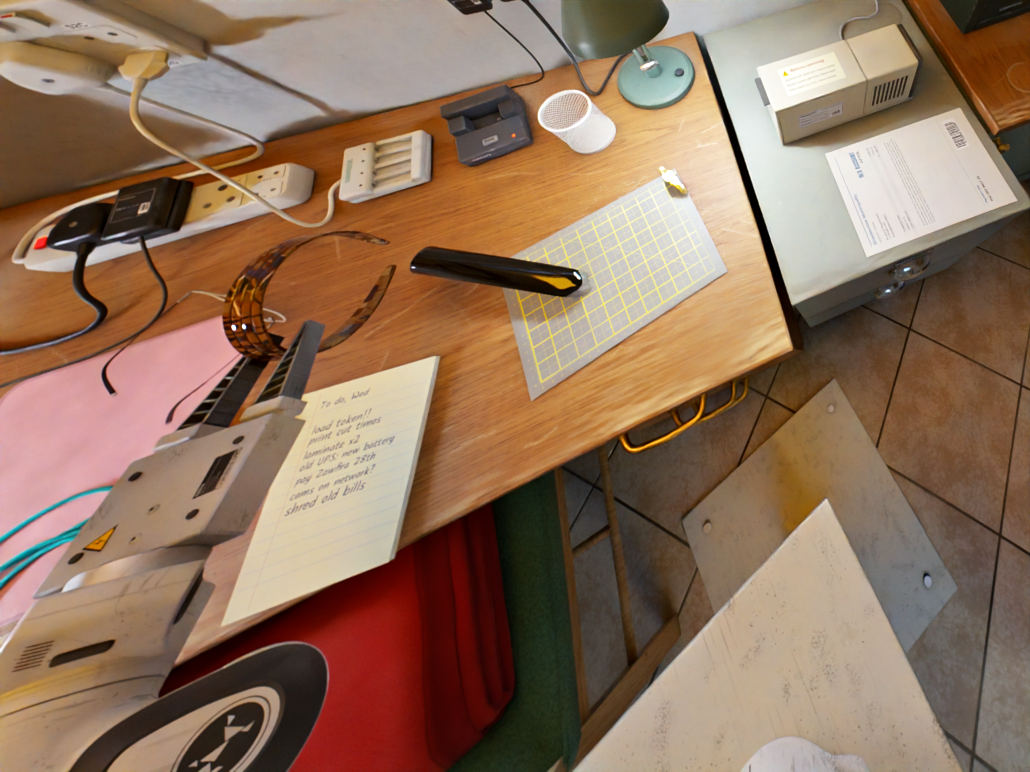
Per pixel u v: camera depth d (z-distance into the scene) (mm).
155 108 766
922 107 902
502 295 729
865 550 1144
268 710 386
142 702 380
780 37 992
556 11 838
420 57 829
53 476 651
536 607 767
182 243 782
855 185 822
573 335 697
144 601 369
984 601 1118
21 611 598
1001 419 1267
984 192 814
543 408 659
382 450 640
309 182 815
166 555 416
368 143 824
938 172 833
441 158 841
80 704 364
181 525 425
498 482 625
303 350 529
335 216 795
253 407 486
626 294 721
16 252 774
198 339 715
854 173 834
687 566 1148
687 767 502
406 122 876
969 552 1152
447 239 772
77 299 748
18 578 610
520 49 882
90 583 398
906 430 1255
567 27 528
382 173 814
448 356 693
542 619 763
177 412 675
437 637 692
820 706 516
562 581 795
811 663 528
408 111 887
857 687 521
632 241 760
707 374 671
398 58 817
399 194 811
